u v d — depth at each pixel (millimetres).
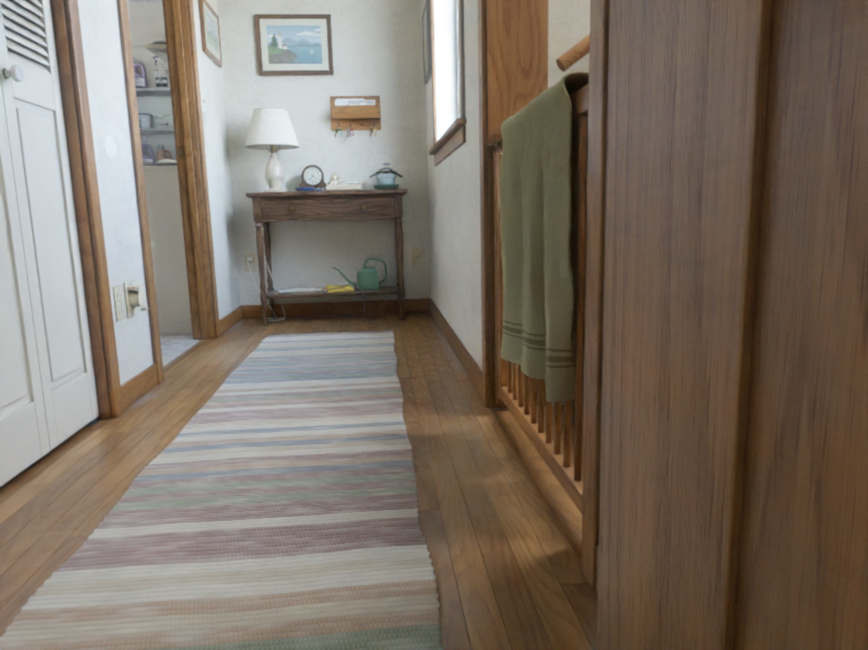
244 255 3805
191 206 3094
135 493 1398
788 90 174
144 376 2211
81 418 1823
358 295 3912
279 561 1104
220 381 2372
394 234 3870
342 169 3779
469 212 2229
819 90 162
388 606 970
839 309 154
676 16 227
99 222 1892
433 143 3269
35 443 1577
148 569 1091
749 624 203
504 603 978
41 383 1617
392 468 1499
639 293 269
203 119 3175
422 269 3921
